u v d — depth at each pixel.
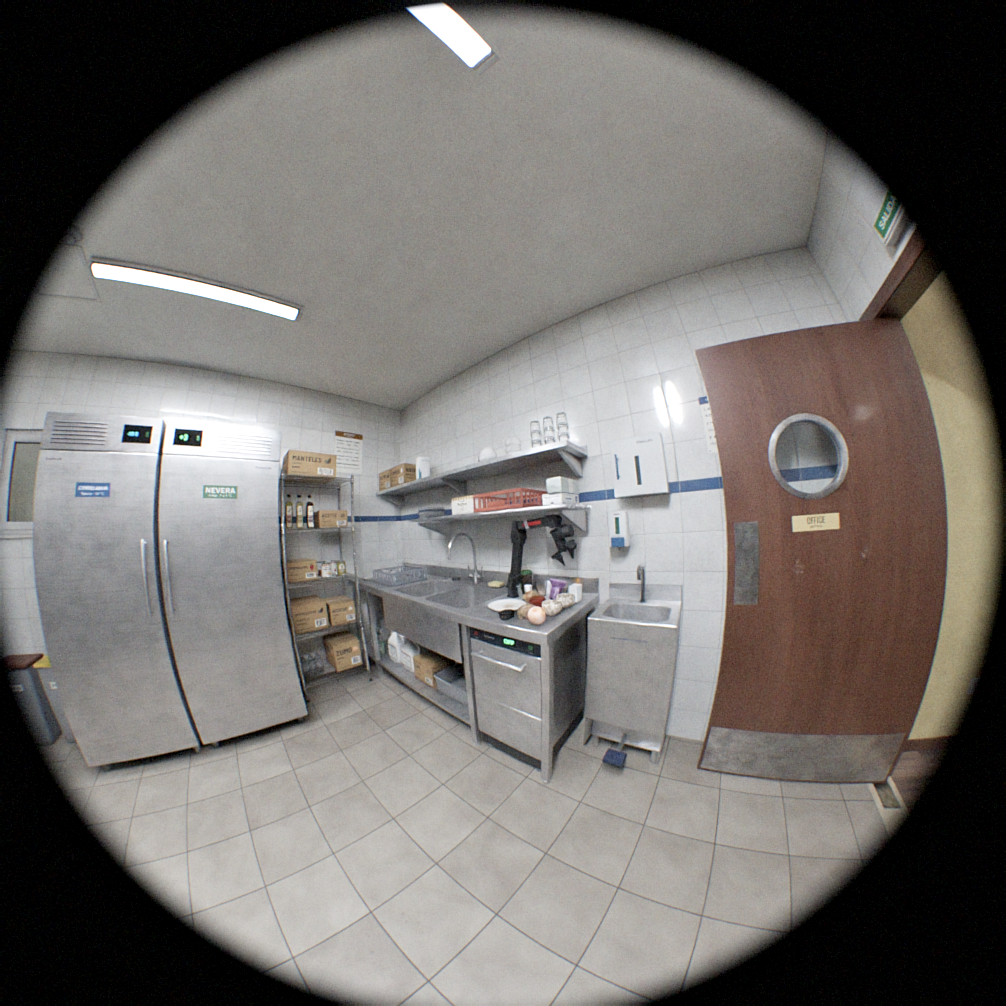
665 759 0.963
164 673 0.736
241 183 0.386
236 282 0.826
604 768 1.010
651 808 0.707
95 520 0.561
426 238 0.914
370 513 2.572
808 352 0.594
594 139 0.443
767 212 0.496
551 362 1.652
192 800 0.488
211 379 1.421
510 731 1.136
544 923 0.325
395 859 0.561
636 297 1.243
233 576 1.131
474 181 0.648
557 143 0.479
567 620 1.123
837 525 0.580
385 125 0.373
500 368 1.938
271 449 1.342
